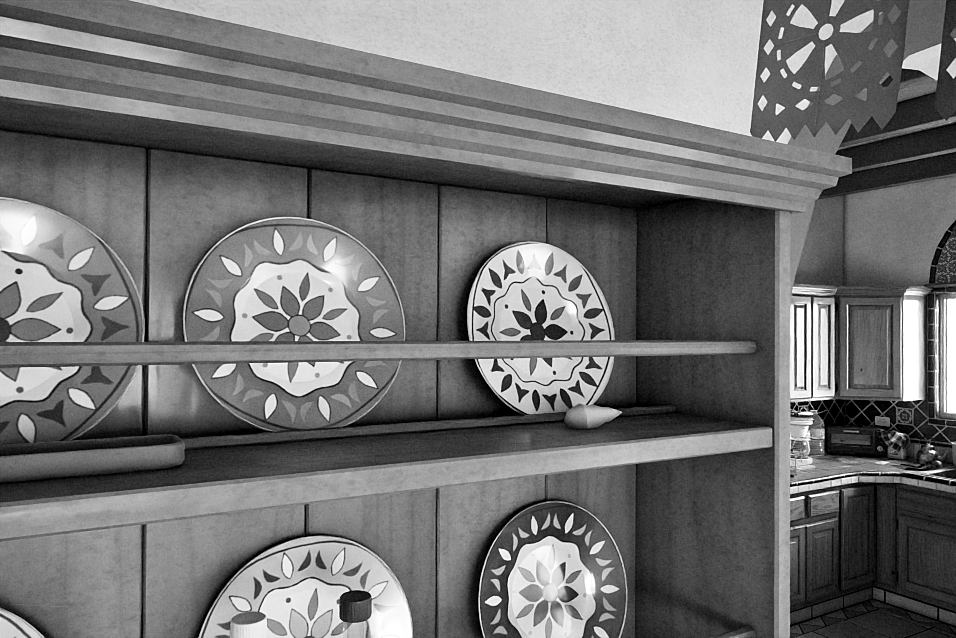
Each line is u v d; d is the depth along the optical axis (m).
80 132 0.521
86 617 0.537
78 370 0.514
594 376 0.750
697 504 0.744
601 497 0.796
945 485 4.431
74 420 0.501
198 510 0.405
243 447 0.530
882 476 4.679
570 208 0.776
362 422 0.651
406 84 0.429
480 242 0.717
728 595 0.708
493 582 0.699
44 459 0.410
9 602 0.512
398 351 0.490
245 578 0.585
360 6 0.674
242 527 0.596
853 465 4.909
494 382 0.678
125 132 0.520
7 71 0.345
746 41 0.956
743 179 0.613
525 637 0.712
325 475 0.444
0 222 0.503
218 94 0.392
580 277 0.767
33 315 0.510
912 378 5.056
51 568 0.525
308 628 0.611
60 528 0.371
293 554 0.609
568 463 0.541
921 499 4.568
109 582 0.545
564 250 0.771
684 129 0.550
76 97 0.364
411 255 0.677
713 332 0.728
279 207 0.613
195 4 0.598
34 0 0.331
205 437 0.527
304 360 0.460
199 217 0.580
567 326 0.757
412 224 0.678
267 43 0.387
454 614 0.699
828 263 5.604
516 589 0.720
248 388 0.566
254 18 0.623
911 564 4.620
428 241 0.687
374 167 0.628
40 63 0.349
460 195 0.705
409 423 0.612
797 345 4.872
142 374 0.558
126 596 0.551
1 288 0.503
